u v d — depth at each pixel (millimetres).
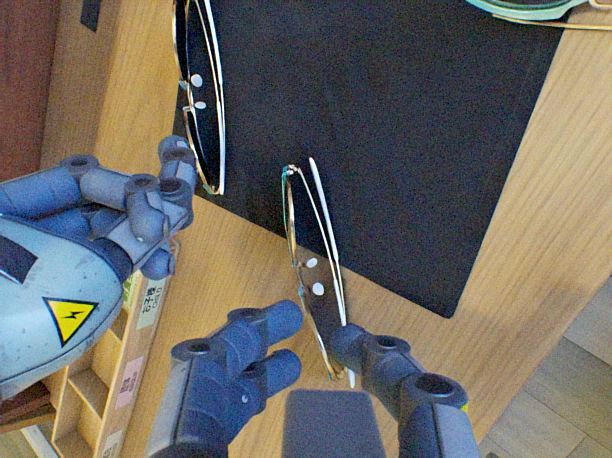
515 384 244
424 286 264
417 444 118
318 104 287
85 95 437
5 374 144
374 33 259
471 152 238
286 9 291
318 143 292
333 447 60
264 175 322
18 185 193
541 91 216
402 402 143
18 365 146
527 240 230
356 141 276
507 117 226
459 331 257
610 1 196
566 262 221
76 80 442
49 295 152
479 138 235
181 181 224
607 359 873
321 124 288
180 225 219
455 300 255
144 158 399
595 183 209
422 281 265
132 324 393
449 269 254
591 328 881
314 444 60
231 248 353
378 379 161
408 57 250
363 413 67
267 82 308
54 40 453
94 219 221
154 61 372
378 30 258
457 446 114
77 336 157
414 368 156
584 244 216
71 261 161
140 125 395
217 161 346
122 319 431
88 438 528
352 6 264
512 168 229
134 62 387
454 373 263
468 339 255
